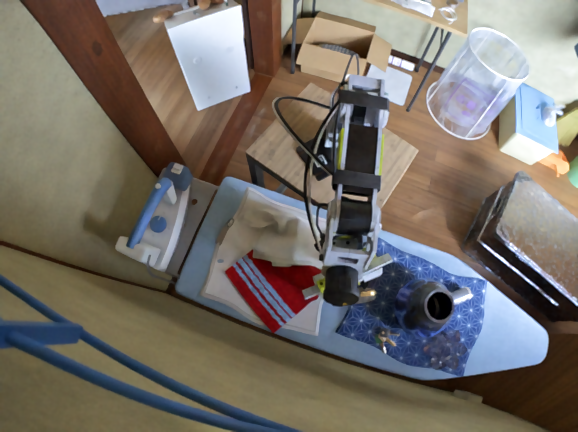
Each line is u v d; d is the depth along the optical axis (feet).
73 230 2.331
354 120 1.926
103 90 2.114
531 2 4.202
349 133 1.710
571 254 4.130
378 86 1.743
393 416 1.564
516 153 5.815
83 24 1.655
